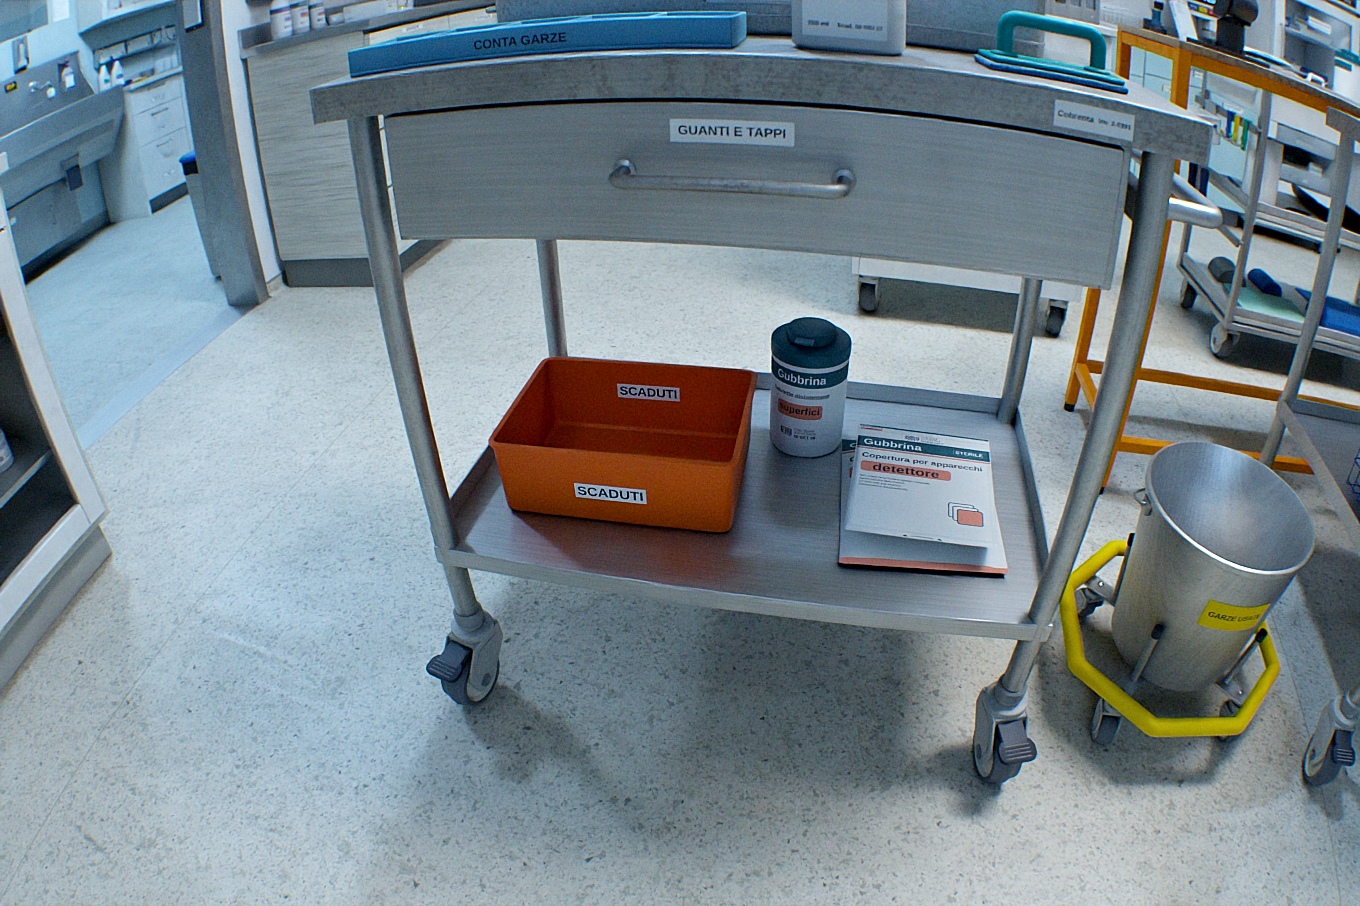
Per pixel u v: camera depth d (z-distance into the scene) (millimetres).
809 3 557
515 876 869
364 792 963
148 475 1605
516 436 1045
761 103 577
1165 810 853
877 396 1225
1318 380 1838
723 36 579
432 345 2063
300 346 2119
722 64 557
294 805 931
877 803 944
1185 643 872
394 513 1477
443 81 608
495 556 958
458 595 1017
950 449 1050
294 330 2216
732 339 2020
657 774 1003
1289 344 2037
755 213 631
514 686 1133
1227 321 1804
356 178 702
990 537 898
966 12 637
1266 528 922
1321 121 1383
